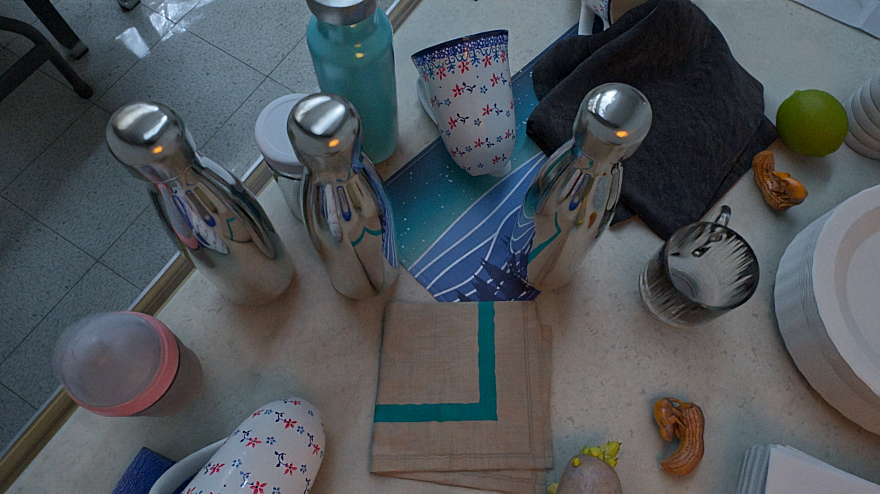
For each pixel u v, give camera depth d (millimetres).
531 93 655
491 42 534
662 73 628
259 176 944
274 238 486
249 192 436
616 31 608
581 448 522
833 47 692
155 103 335
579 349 554
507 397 531
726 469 519
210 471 428
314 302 562
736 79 628
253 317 555
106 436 513
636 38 596
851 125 630
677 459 503
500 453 514
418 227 592
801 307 522
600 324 563
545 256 480
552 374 544
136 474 489
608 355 552
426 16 690
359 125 342
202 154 380
